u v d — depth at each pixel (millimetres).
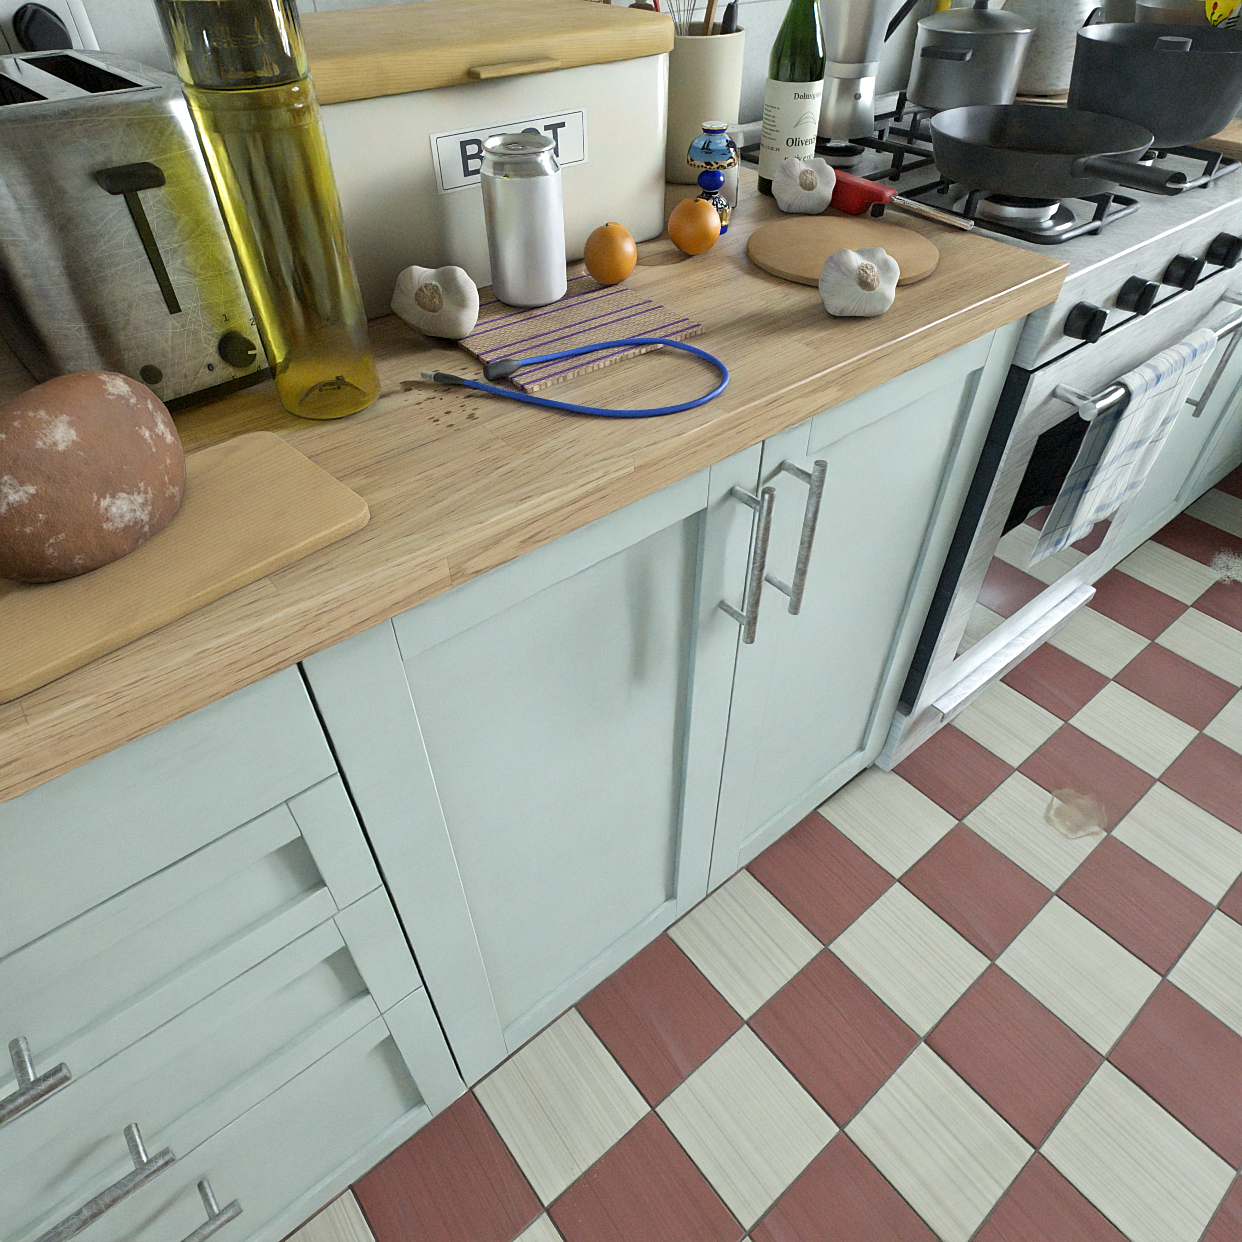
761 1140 1055
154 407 471
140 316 544
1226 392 1611
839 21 1024
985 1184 1019
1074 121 1008
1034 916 1278
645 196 833
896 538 978
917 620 1150
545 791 772
